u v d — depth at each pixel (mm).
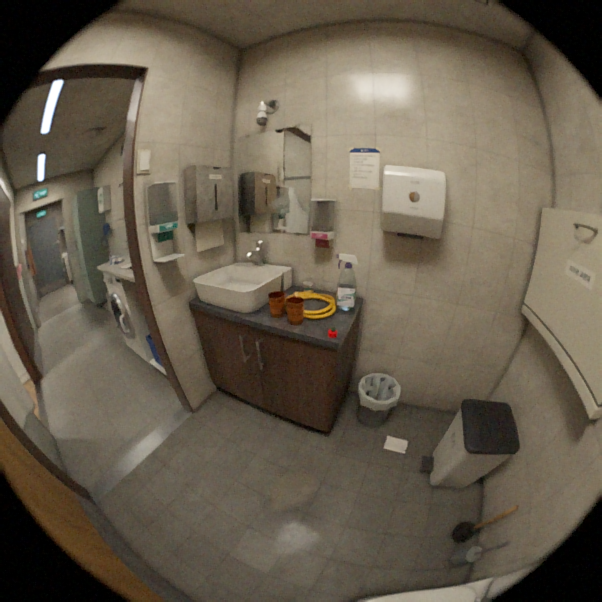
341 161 957
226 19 408
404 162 841
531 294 704
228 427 1167
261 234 1301
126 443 861
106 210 2087
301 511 711
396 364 1257
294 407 1094
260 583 309
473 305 942
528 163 538
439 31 348
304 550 507
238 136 1096
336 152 946
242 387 1226
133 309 1348
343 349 938
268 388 1116
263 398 1180
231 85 905
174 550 362
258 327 945
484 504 510
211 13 313
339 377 994
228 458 965
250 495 774
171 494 669
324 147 956
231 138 1106
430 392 1227
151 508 542
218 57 692
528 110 381
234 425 1187
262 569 389
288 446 1079
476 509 516
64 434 648
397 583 263
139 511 490
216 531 545
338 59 686
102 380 1284
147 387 1355
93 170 2198
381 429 1171
